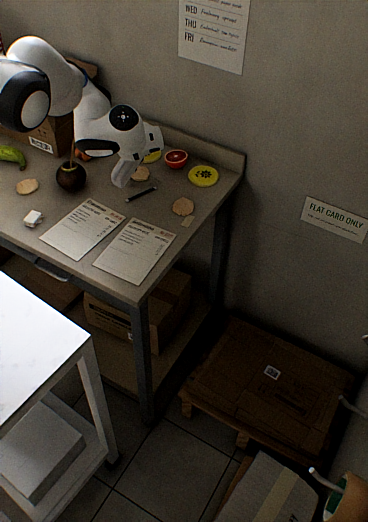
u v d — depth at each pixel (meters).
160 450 1.840
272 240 1.699
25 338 1.116
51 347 1.103
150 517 1.681
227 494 1.518
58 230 1.351
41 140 1.561
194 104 1.488
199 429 1.901
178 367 2.081
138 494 1.731
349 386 1.871
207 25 1.289
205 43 1.328
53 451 1.511
